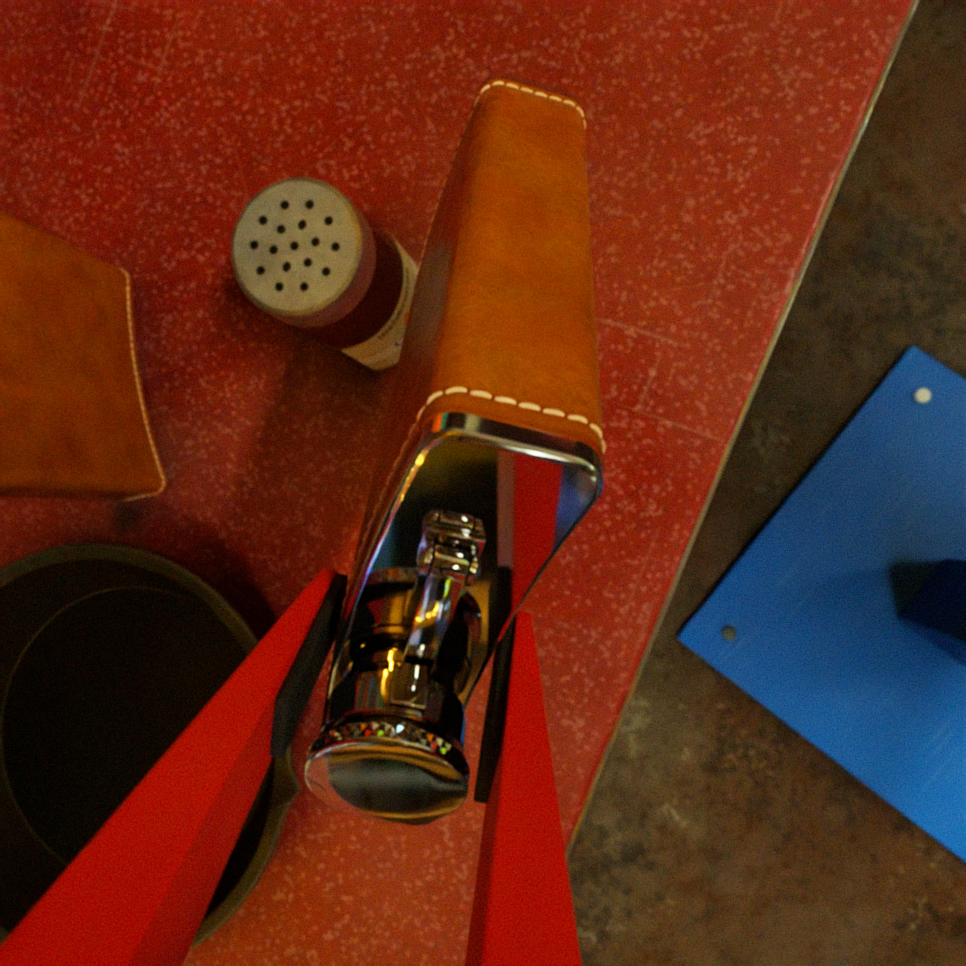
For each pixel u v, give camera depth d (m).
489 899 0.086
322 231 0.257
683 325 0.331
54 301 0.315
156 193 0.370
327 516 0.355
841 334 1.193
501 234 0.129
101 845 0.084
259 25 0.364
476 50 0.347
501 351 0.108
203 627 0.357
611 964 1.231
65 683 0.368
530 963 0.081
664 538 0.331
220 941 0.359
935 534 1.156
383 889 0.347
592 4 0.340
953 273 1.171
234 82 0.365
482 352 0.106
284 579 0.357
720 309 0.329
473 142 0.156
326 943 0.351
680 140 0.333
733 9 0.331
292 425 0.358
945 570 1.123
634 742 1.231
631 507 0.333
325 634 0.129
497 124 0.157
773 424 1.206
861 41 0.322
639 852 1.227
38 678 0.370
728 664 1.198
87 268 0.336
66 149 0.378
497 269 0.121
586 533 0.336
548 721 0.337
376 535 0.108
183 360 0.367
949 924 1.158
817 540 1.181
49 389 0.302
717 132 0.331
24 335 0.296
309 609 0.128
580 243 0.134
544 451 0.097
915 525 1.160
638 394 0.334
